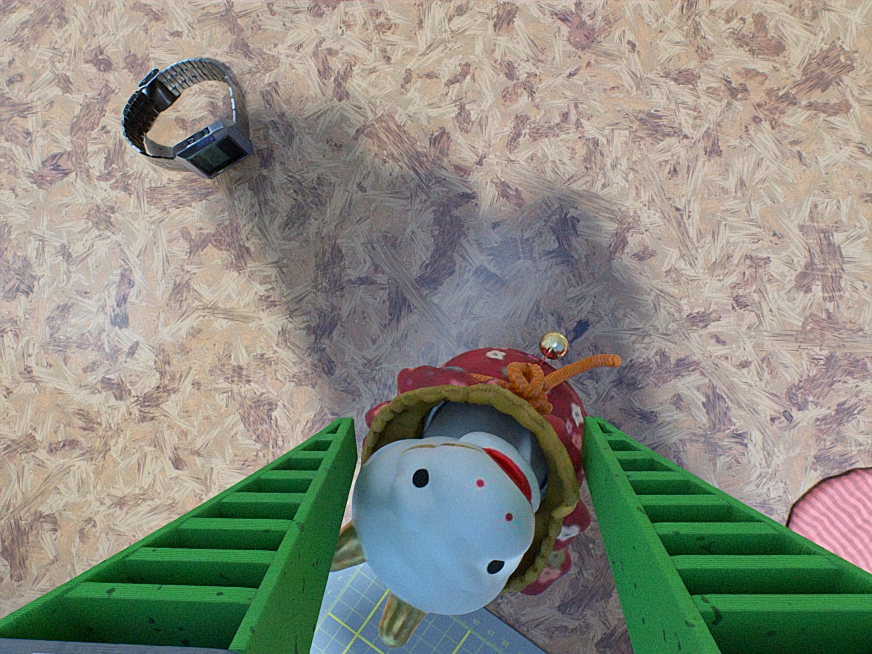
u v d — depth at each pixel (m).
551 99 0.306
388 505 0.120
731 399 0.291
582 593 0.291
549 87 0.307
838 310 0.289
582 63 0.306
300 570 0.091
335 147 0.313
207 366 0.311
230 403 0.309
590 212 0.301
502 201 0.305
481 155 0.307
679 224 0.298
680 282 0.296
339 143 0.313
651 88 0.303
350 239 0.310
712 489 0.100
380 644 0.294
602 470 0.115
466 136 0.308
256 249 0.313
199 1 0.324
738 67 0.300
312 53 0.317
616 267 0.299
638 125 0.302
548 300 0.300
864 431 0.285
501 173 0.306
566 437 0.129
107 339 0.316
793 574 0.080
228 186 0.316
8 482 0.316
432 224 0.307
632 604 0.094
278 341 0.309
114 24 0.327
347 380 0.305
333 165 0.313
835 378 0.288
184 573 0.087
